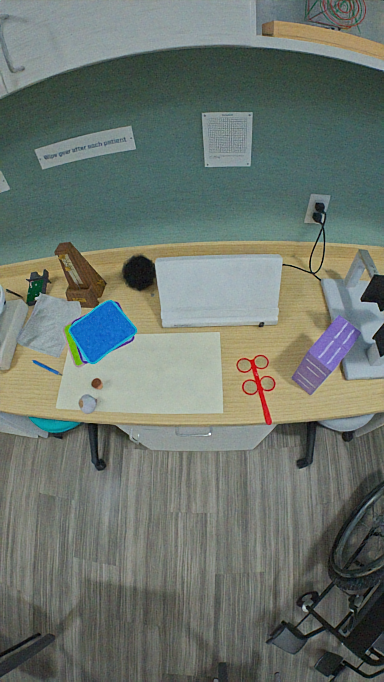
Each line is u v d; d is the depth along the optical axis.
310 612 0.659
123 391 0.704
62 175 0.682
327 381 0.667
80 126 0.559
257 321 0.757
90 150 0.620
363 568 0.570
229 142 0.607
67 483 1.231
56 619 0.795
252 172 0.683
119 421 0.662
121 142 0.607
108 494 1.197
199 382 0.703
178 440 0.973
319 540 0.974
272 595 0.854
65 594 0.888
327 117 0.510
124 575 0.962
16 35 0.185
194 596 0.891
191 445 1.074
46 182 0.696
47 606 0.835
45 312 0.885
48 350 0.797
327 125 0.530
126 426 0.797
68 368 0.756
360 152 0.574
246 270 0.691
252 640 0.722
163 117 0.555
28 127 0.535
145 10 0.189
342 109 0.481
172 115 0.551
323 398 0.643
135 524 1.109
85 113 0.530
